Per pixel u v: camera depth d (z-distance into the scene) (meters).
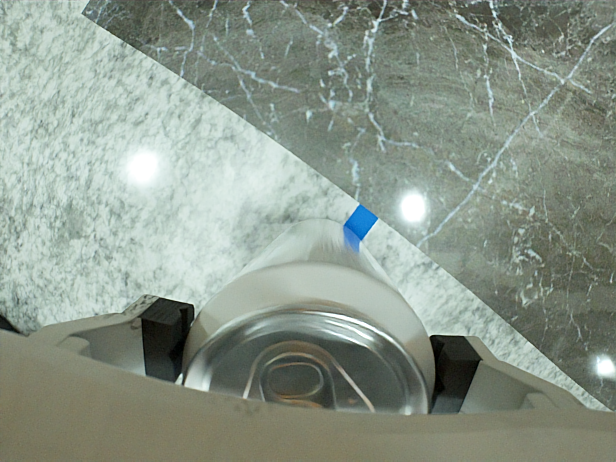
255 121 0.221
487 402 0.071
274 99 0.219
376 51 0.212
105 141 0.229
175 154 0.227
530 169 0.215
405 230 0.224
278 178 0.226
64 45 0.221
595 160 0.210
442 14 0.205
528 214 0.218
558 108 0.208
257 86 0.219
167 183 0.230
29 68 0.225
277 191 0.227
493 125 0.213
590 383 0.230
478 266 0.224
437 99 0.214
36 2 0.218
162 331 0.076
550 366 0.231
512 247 0.222
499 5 0.201
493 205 0.219
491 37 0.205
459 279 0.226
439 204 0.221
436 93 0.213
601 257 0.218
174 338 0.078
